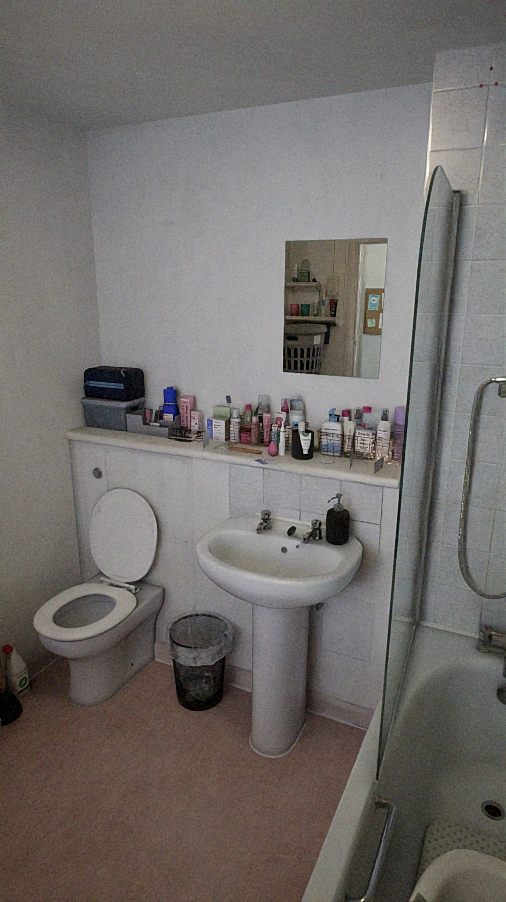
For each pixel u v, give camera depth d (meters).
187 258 2.417
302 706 2.260
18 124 2.166
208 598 2.493
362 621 2.188
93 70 1.775
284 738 2.150
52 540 2.608
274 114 2.113
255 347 2.384
